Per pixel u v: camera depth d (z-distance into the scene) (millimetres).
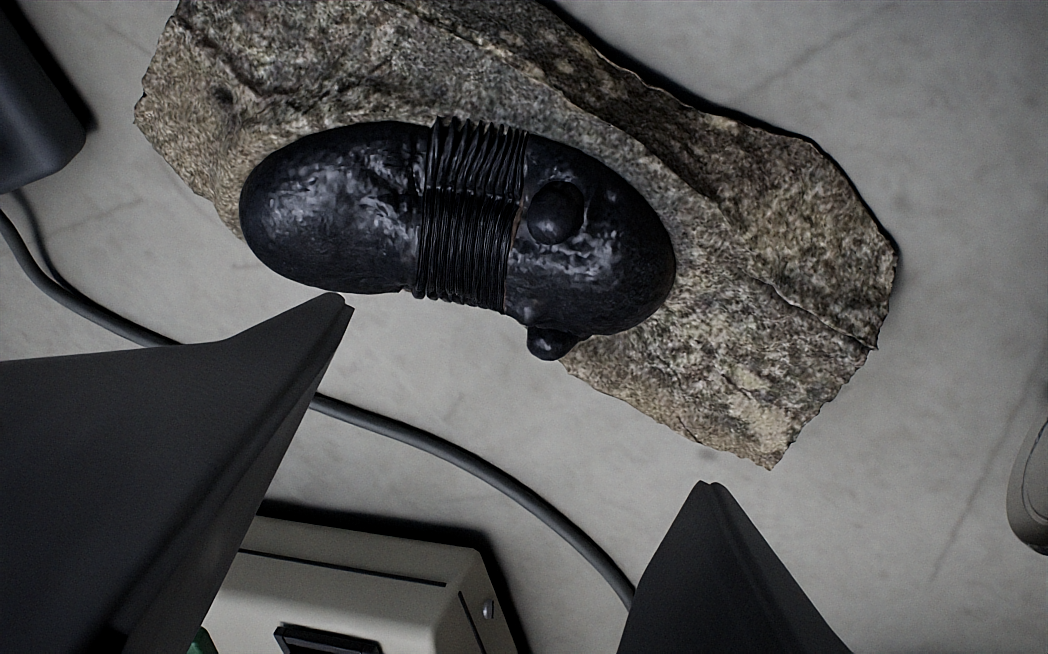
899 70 240
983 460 292
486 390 335
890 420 294
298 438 375
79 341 385
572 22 259
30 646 51
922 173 252
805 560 333
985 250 258
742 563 109
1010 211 250
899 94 243
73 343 386
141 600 59
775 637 97
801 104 253
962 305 268
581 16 258
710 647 106
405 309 327
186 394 83
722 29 248
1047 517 239
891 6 233
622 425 325
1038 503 244
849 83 246
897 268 268
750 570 108
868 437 300
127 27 300
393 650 352
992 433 286
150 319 365
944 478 299
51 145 310
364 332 337
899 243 264
